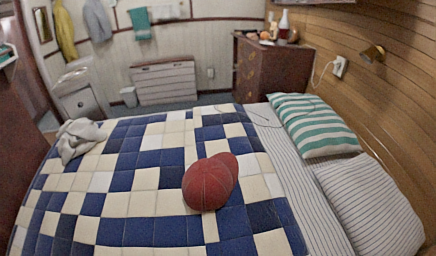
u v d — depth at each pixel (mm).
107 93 1966
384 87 546
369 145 678
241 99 1658
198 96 2210
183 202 530
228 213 483
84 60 1341
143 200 528
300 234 418
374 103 623
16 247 249
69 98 918
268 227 439
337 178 492
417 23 269
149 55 1771
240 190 547
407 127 442
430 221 258
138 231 440
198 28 1667
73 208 465
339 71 802
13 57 372
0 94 386
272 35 1066
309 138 656
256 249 391
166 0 1400
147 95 1955
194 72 1869
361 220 357
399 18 347
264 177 583
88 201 500
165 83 1897
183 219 482
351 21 631
